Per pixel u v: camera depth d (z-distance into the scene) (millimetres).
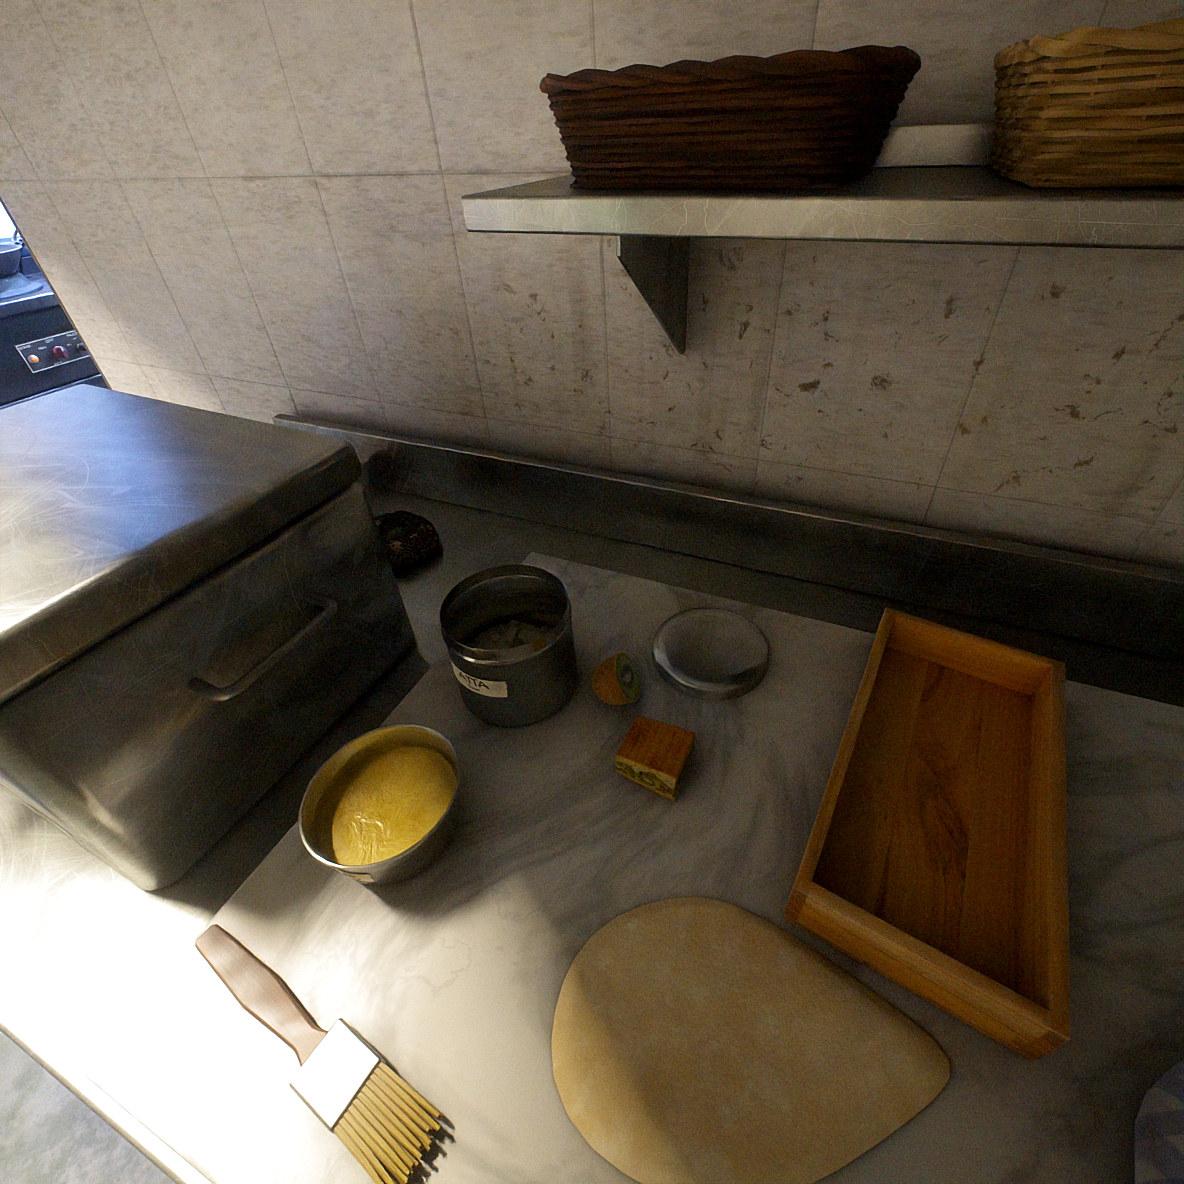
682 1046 343
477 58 580
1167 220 299
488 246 690
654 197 388
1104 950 380
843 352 602
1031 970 351
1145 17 402
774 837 447
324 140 696
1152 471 553
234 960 385
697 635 602
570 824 462
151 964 420
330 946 399
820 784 481
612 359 710
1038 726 486
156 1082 345
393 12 587
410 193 691
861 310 573
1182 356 497
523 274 693
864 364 600
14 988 412
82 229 955
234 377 1018
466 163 644
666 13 502
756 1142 310
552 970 383
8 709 344
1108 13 407
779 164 368
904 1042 341
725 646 588
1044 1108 321
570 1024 354
